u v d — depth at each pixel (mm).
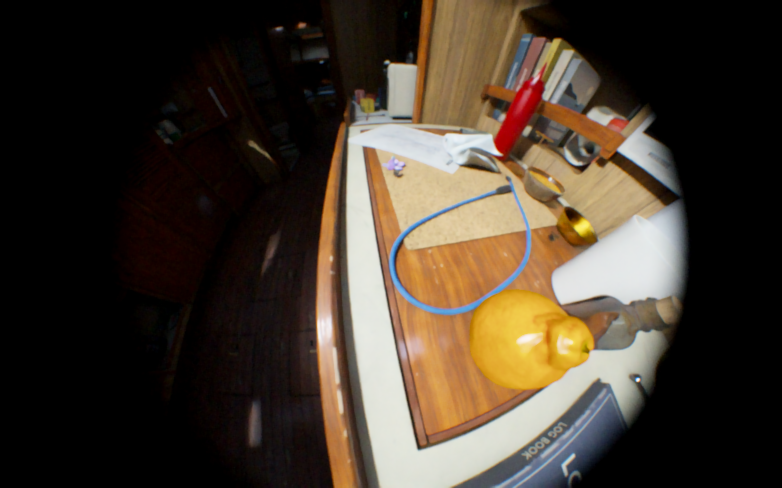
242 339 707
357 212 182
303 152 2100
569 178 217
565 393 77
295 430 492
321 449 458
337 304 112
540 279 138
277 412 527
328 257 127
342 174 231
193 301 693
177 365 484
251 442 414
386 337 111
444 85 325
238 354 655
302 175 1682
